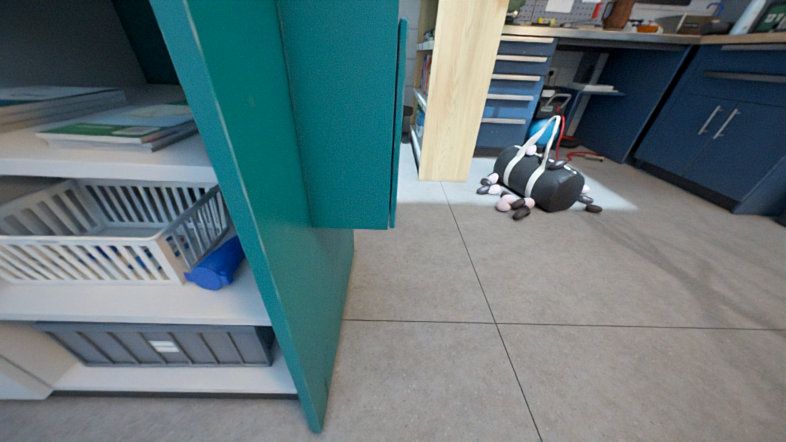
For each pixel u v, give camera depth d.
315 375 0.489
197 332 0.488
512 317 0.841
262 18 0.238
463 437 0.571
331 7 0.265
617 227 1.331
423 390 0.647
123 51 0.646
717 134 1.542
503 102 1.908
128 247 0.519
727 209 1.553
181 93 0.603
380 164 0.363
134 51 0.672
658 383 0.687
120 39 0.637
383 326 0.793
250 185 0.227
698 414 0.630
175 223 0.410
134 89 0.620
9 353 0.465
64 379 0.538
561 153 2.347
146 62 0.686
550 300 0.908
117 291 0.433
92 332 0.487
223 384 0.544
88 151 0.276
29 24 0.476
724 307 0.916
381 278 0.960
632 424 0.606
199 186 0.538
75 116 0.386
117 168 0.257
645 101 1.968
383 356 0.715
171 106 0.400
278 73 0.277
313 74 0.299
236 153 0.204
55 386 0.528
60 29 0.521
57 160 0.253
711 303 0.929
